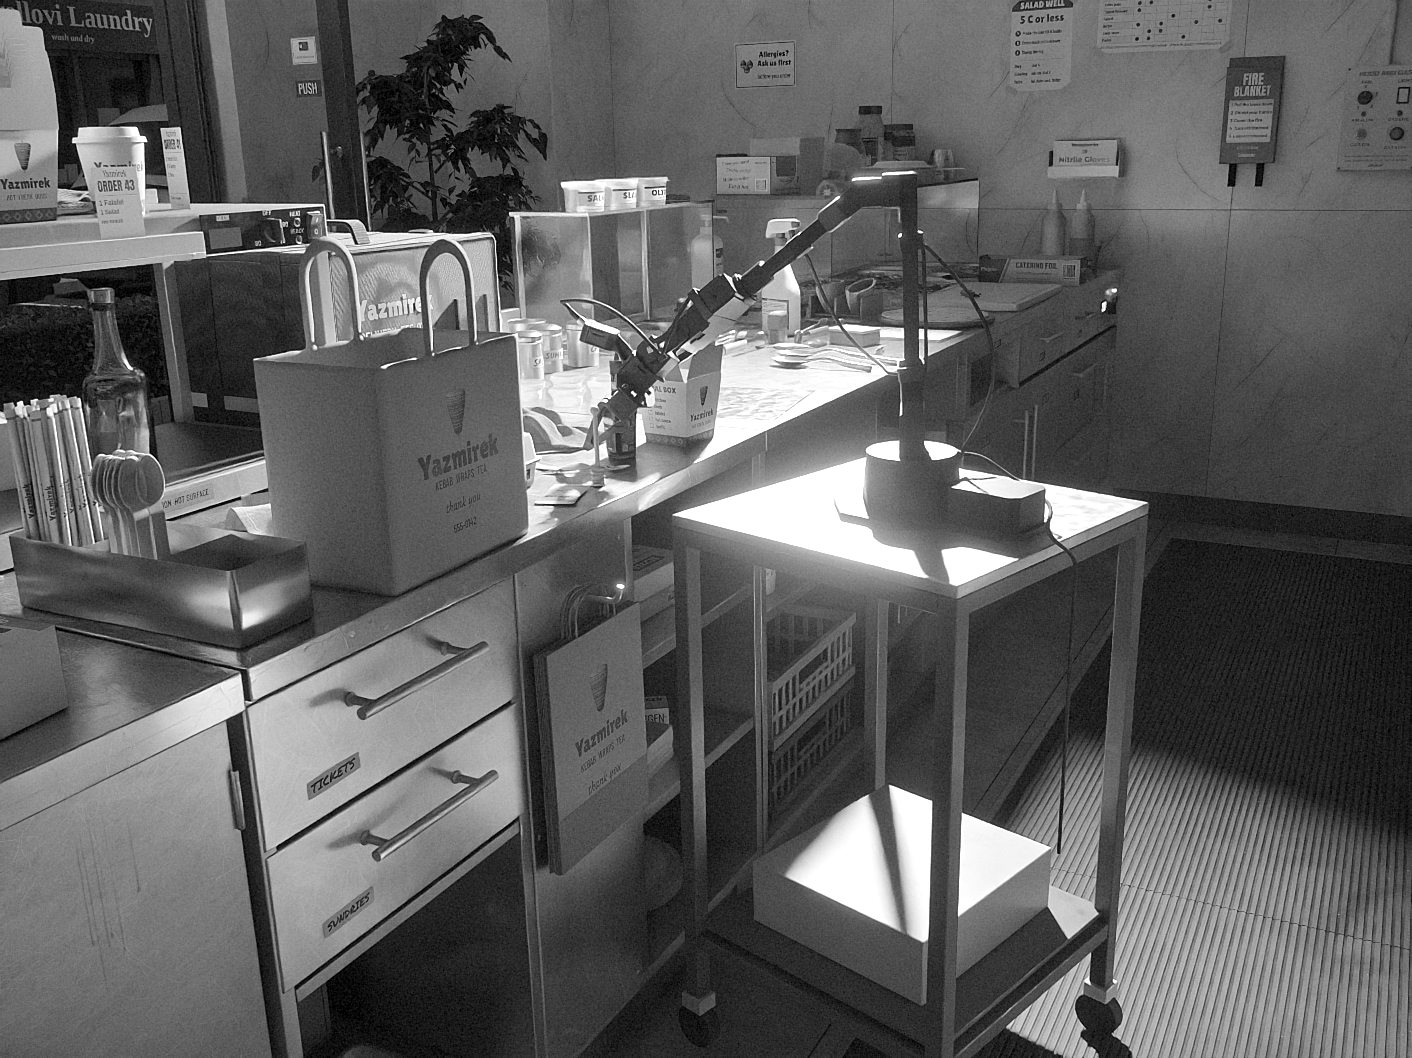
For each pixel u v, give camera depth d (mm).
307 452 1373
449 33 4439
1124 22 4393
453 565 1458
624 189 3029
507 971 1726
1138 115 4450
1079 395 4236
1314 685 3325
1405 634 3639
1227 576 4147
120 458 1286
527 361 2590
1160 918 2353
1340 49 4128
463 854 1543
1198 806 2740
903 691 2980
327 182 4030
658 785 2016
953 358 2964
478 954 1743
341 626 1299
